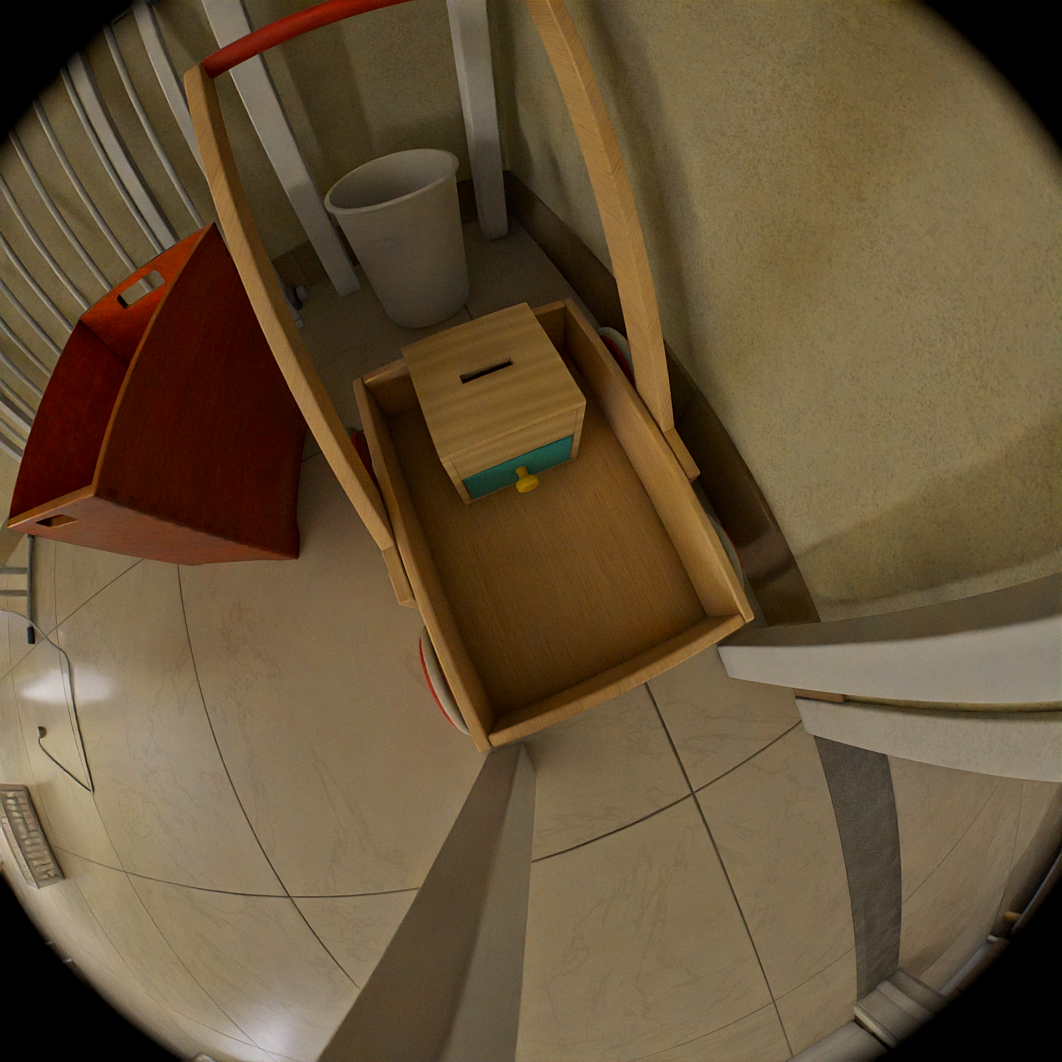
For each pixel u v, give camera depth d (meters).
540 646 0.387
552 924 0.325
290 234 0.512
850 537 0.266
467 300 0.590
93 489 0.153
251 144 0.319
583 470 0.439
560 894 0.341
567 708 0.295
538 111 0.374
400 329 0.579
